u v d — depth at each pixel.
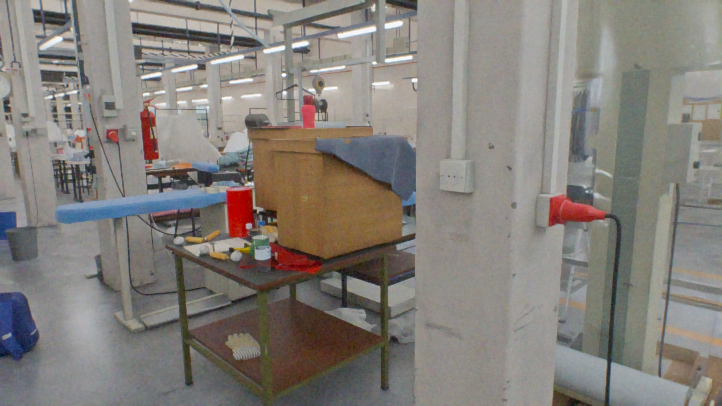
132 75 3.867
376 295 3.555
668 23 1.683
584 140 5.740
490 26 1.208
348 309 3.401
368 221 2.225
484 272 1.320
